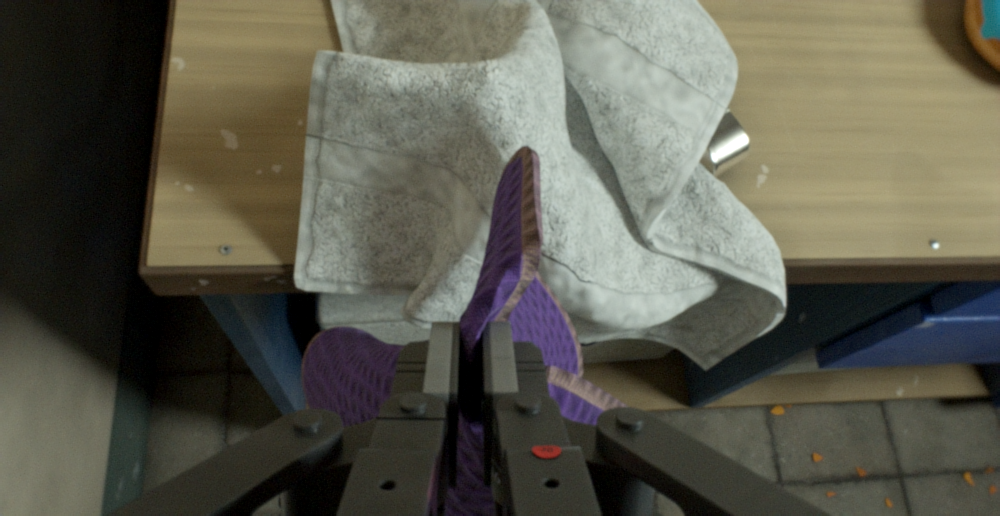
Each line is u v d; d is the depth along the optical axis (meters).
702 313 0.458
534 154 0.220
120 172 0.939
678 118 0.399
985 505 1.175
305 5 0.437
